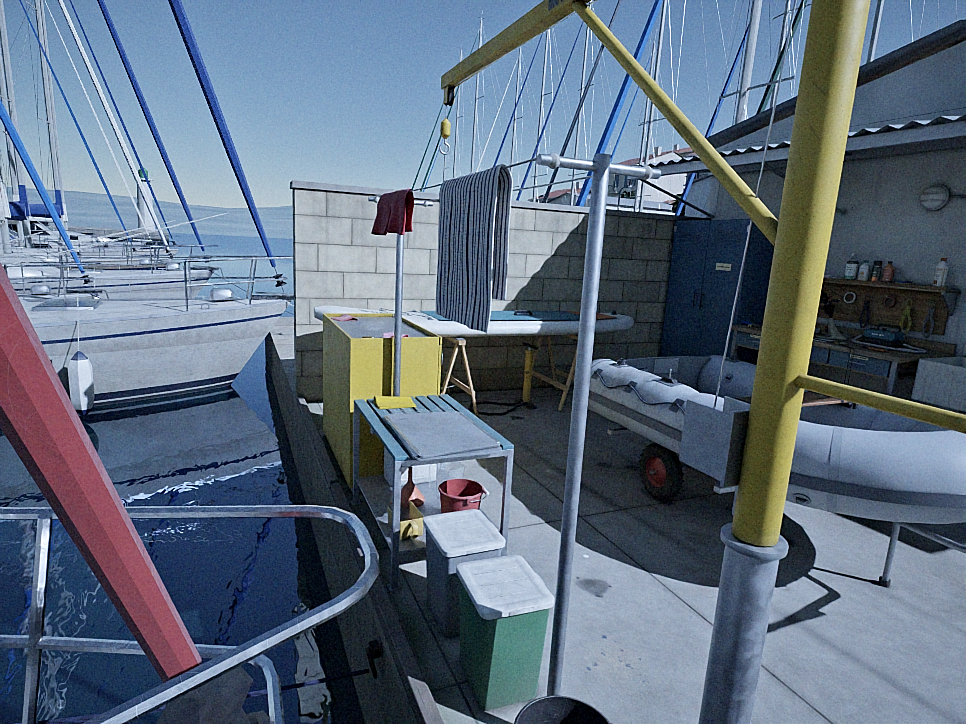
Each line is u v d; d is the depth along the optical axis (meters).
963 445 2.265
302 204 4.849
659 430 3.127
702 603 2.506
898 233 4.794
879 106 4.903
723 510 3.440
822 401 3.160
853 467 2.333
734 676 1.147
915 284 4.686
